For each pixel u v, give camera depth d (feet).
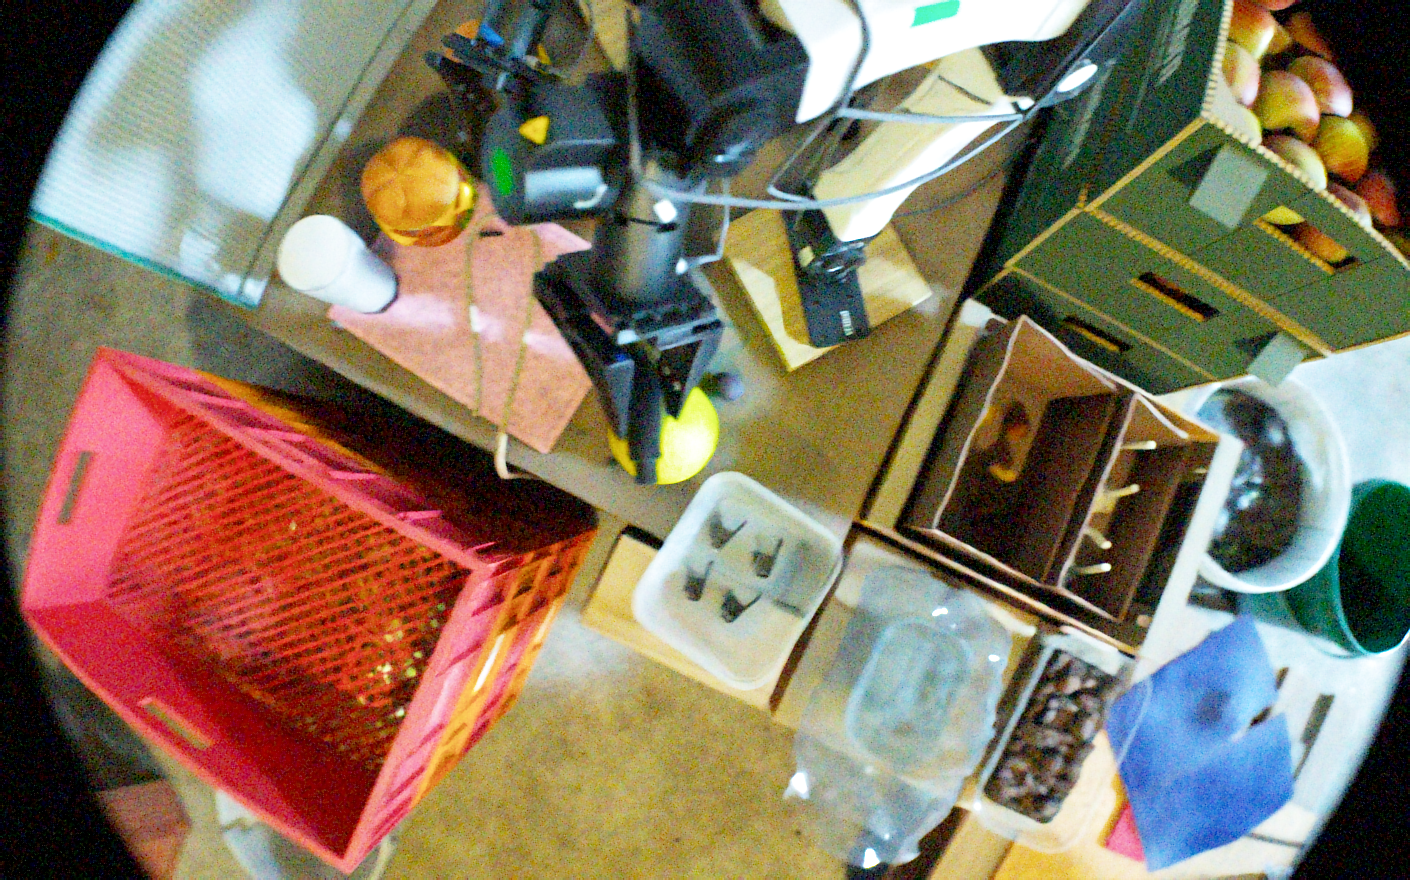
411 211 2.148
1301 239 1.491
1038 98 1.282
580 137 0.955
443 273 2.430
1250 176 1.313
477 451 4.246
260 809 2.087
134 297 4.368
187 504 2.692
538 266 2.404
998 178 2.474
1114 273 1.997
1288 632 4.099
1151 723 3.163
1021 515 2.656
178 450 2.872
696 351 1.426
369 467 2.772
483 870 3.980
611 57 2.469
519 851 3.994
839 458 2.371
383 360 2.413
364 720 2.602
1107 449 2.296
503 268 2.431
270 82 2.026
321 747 2.587
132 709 2.144
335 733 2.786
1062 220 1.880
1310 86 1.421
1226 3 1.304
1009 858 3.093
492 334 2.406
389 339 2.407
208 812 4.003
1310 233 1.454
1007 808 2.219
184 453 2.714
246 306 2.365
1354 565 3.787
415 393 2.400
